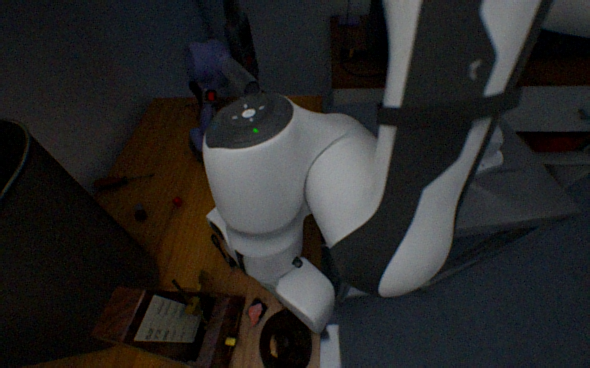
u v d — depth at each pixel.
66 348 0.310
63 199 0.266
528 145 1.152
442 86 0.092
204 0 1.065
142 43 0.743
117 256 0.342
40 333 0.264
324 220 0.192
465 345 0.976
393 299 1.082
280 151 0.162
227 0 0.417
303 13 1.086
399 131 0.109
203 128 0.554
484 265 1.140
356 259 0.156
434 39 0.084
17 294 0.229
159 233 0.506
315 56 1.244
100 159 0.606
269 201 0.181
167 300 0.270
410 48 0.093
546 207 0.464
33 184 0.234
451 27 0.081
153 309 0.249
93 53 0.584
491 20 0.083
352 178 0.179
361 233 0.153
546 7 0.091
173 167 0.604
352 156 0.191
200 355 0.330
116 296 0.235
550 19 0.264
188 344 0.324
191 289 0.372
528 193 0.483
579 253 1.147
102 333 0.218
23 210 0.223
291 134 0.165
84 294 0.295
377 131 0.599
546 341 0.969
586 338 0.967
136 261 0.386
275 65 1.296
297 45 1.203
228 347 0.368
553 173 1.295
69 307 0.281
